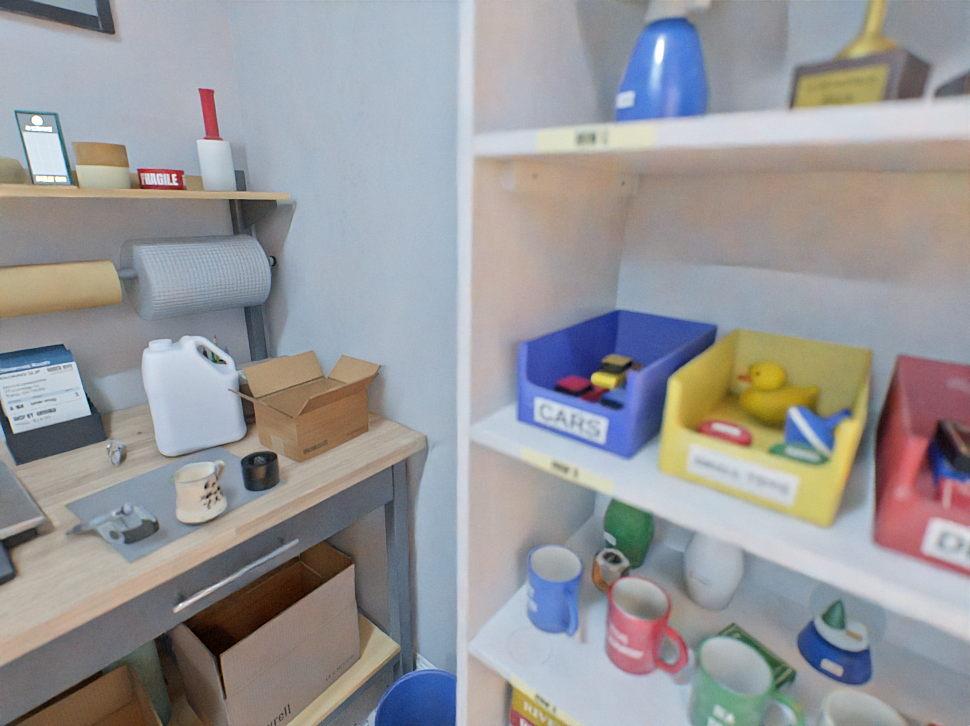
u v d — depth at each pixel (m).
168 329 1.458
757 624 0.742
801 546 0.397
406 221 1.160
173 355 1.093
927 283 0.601
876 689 0.647
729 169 0.623
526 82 0.539
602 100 0.674
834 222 0.643
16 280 1.045
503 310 0.597
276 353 1.703
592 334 0.717
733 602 0.782
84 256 1.268
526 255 0.611
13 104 1.112
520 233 0.591
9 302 1.040
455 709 1.330
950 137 0.291
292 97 1.315
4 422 1.125
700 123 0.365
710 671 0.620
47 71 1.143
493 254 0.559
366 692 1.566
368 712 1.506
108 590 0.768
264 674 1.159
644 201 0.788
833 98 0.385
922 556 0.379
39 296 1.074
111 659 0.841
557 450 0.540
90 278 1.139
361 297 1.335
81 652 0.802
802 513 0.426
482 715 0.791
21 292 1.050
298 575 1.513
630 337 0.771
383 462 1.183
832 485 0.406
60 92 1.168
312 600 1.221
